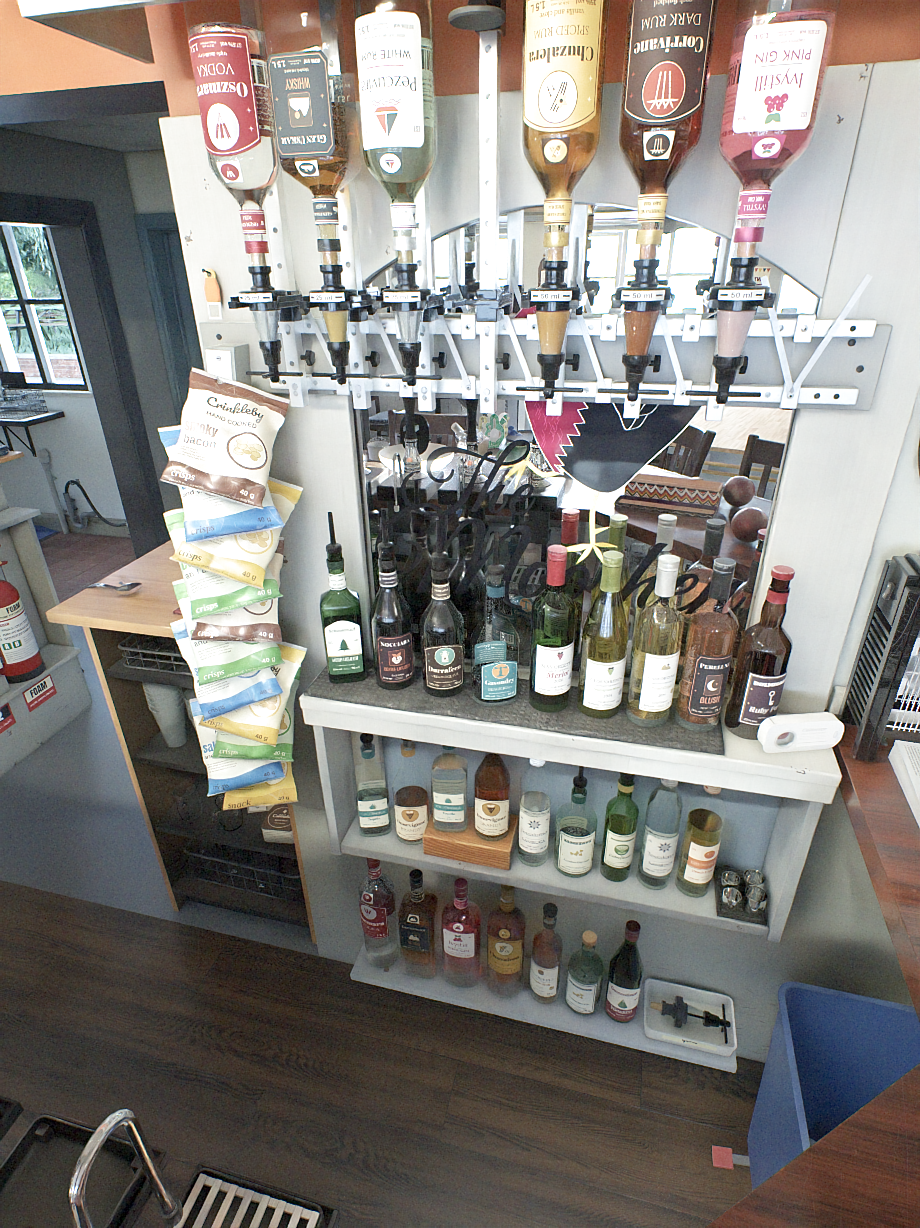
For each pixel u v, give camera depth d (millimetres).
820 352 893
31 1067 1727
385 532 1160
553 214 806
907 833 952
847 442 979
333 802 1442
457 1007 1848
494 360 973
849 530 1034
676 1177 1498
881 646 1031
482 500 1188
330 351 953
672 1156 1534
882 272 877
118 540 5063
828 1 798
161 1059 1740
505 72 907
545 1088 1664
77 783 2678
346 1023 1814
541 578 1230
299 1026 1809
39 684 2849
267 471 1077
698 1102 1631
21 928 2092
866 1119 638
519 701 1240
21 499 5224
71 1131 822
